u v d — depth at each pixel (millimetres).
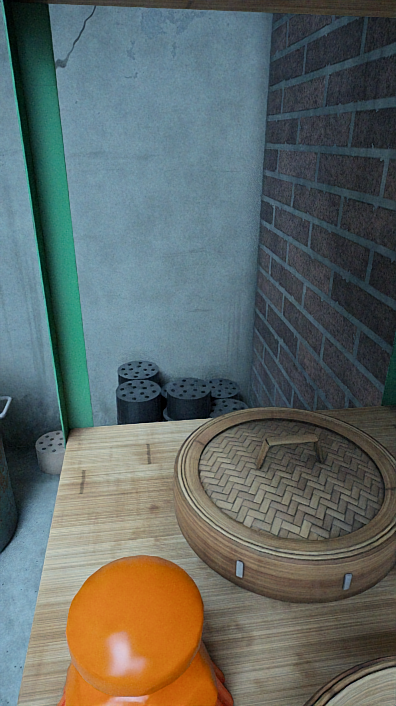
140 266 1278
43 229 460
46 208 452
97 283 1281
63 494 456
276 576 331
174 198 1214
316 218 883
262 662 311
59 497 453
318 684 299
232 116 1151
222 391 1354
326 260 848
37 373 1371
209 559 362
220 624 336
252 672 306
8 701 810
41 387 1392
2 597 992
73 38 1038
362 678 237
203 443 447
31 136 424
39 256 442
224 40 1080
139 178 1182
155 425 566
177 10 1043
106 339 1355
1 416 977
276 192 1114
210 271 1312
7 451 1450
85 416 557
